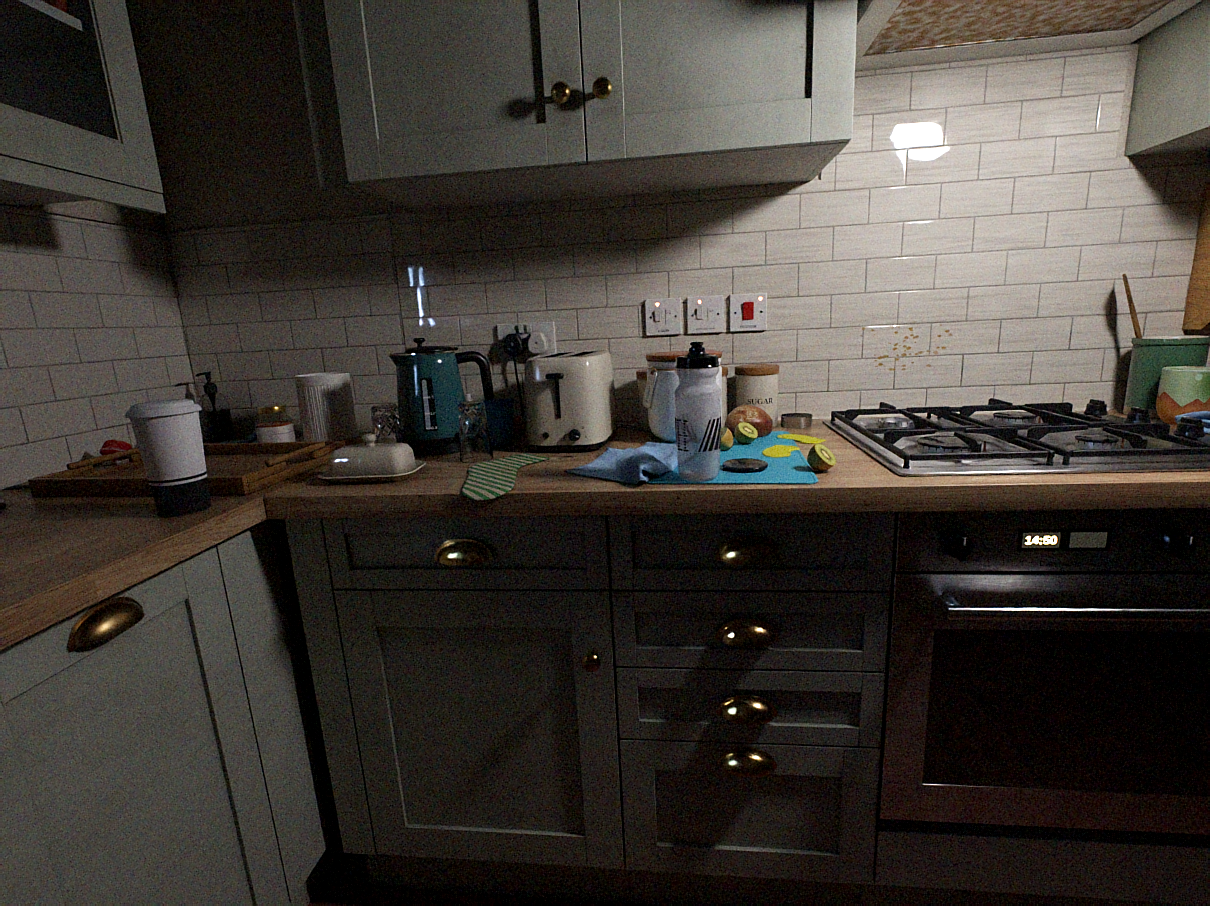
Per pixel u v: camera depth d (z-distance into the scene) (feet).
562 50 3.474
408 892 4.227
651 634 3.388
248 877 3.323
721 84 3.444
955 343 4.574
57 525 2.960
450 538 3.395
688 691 3.444
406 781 3.821
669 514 3.054
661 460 3.498
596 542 3.271
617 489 3.082
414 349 4.104
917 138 4.291
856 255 4.512
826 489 2.932
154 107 4.885
